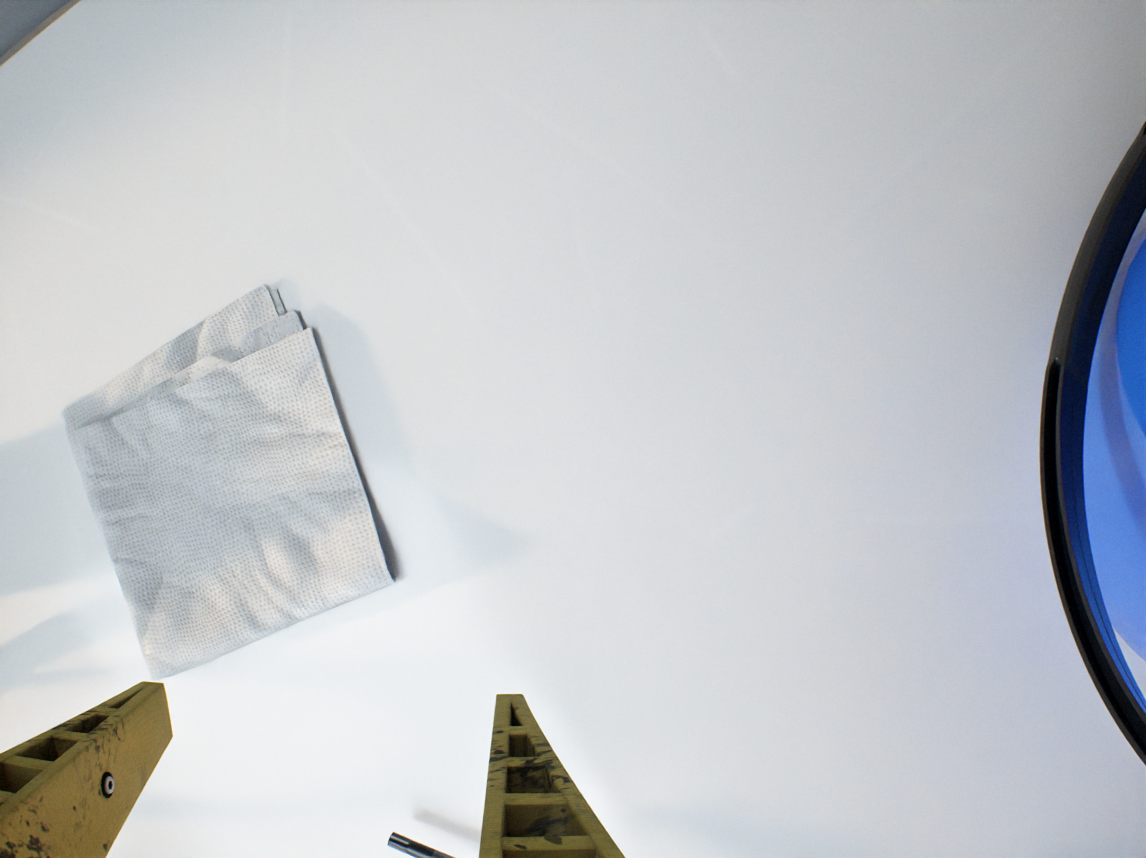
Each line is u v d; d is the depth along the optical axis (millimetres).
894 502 337
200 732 357
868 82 354
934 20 354
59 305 385
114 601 367
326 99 380
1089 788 314
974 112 348
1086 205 339
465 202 367
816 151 354
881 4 357
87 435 366
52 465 377
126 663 364
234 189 380
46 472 377
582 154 364
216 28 391
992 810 319
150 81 392
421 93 375
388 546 356
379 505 358
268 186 378
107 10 402
